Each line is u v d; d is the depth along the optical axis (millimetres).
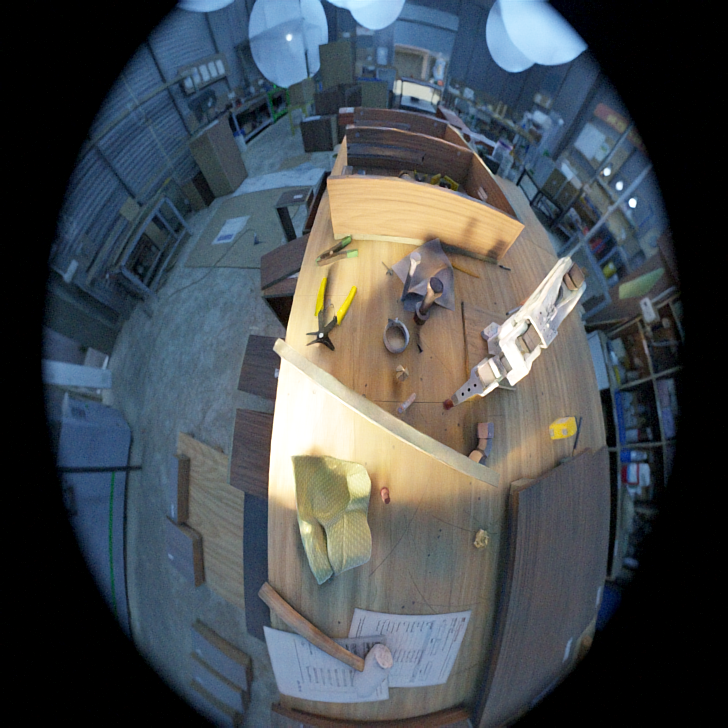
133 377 980
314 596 203
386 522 256
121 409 842
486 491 263
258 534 582
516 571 149
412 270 294
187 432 895
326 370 340
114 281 817
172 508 547
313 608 194
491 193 400
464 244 413
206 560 555
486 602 178
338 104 1685
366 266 418
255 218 1576
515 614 115
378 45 3603
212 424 935
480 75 3374
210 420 942
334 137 2016
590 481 169
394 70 2576
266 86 2393
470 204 311
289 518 253
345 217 388
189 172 1918
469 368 331
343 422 311
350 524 219
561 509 169
